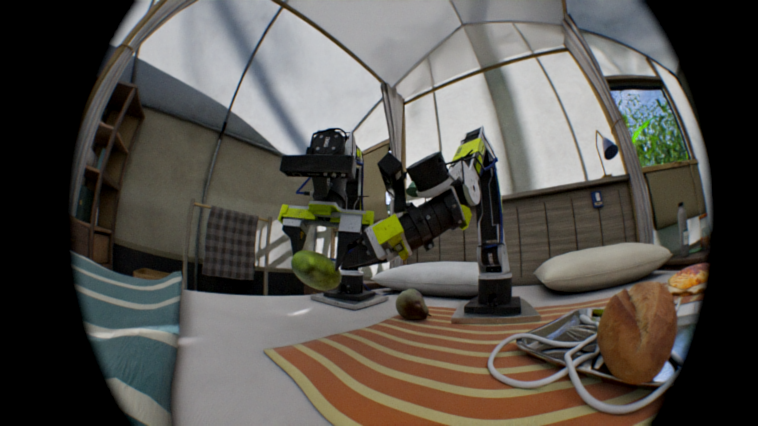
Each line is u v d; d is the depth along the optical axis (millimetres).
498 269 450
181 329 152
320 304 559
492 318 353
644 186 350
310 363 200
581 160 764
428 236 286
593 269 369
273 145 1925
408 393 155
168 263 920
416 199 1506
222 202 1457
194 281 1099
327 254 2142
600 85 507
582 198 692
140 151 654
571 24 483
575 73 758
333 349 254
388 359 236
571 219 726
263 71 1252
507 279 410
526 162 1015
